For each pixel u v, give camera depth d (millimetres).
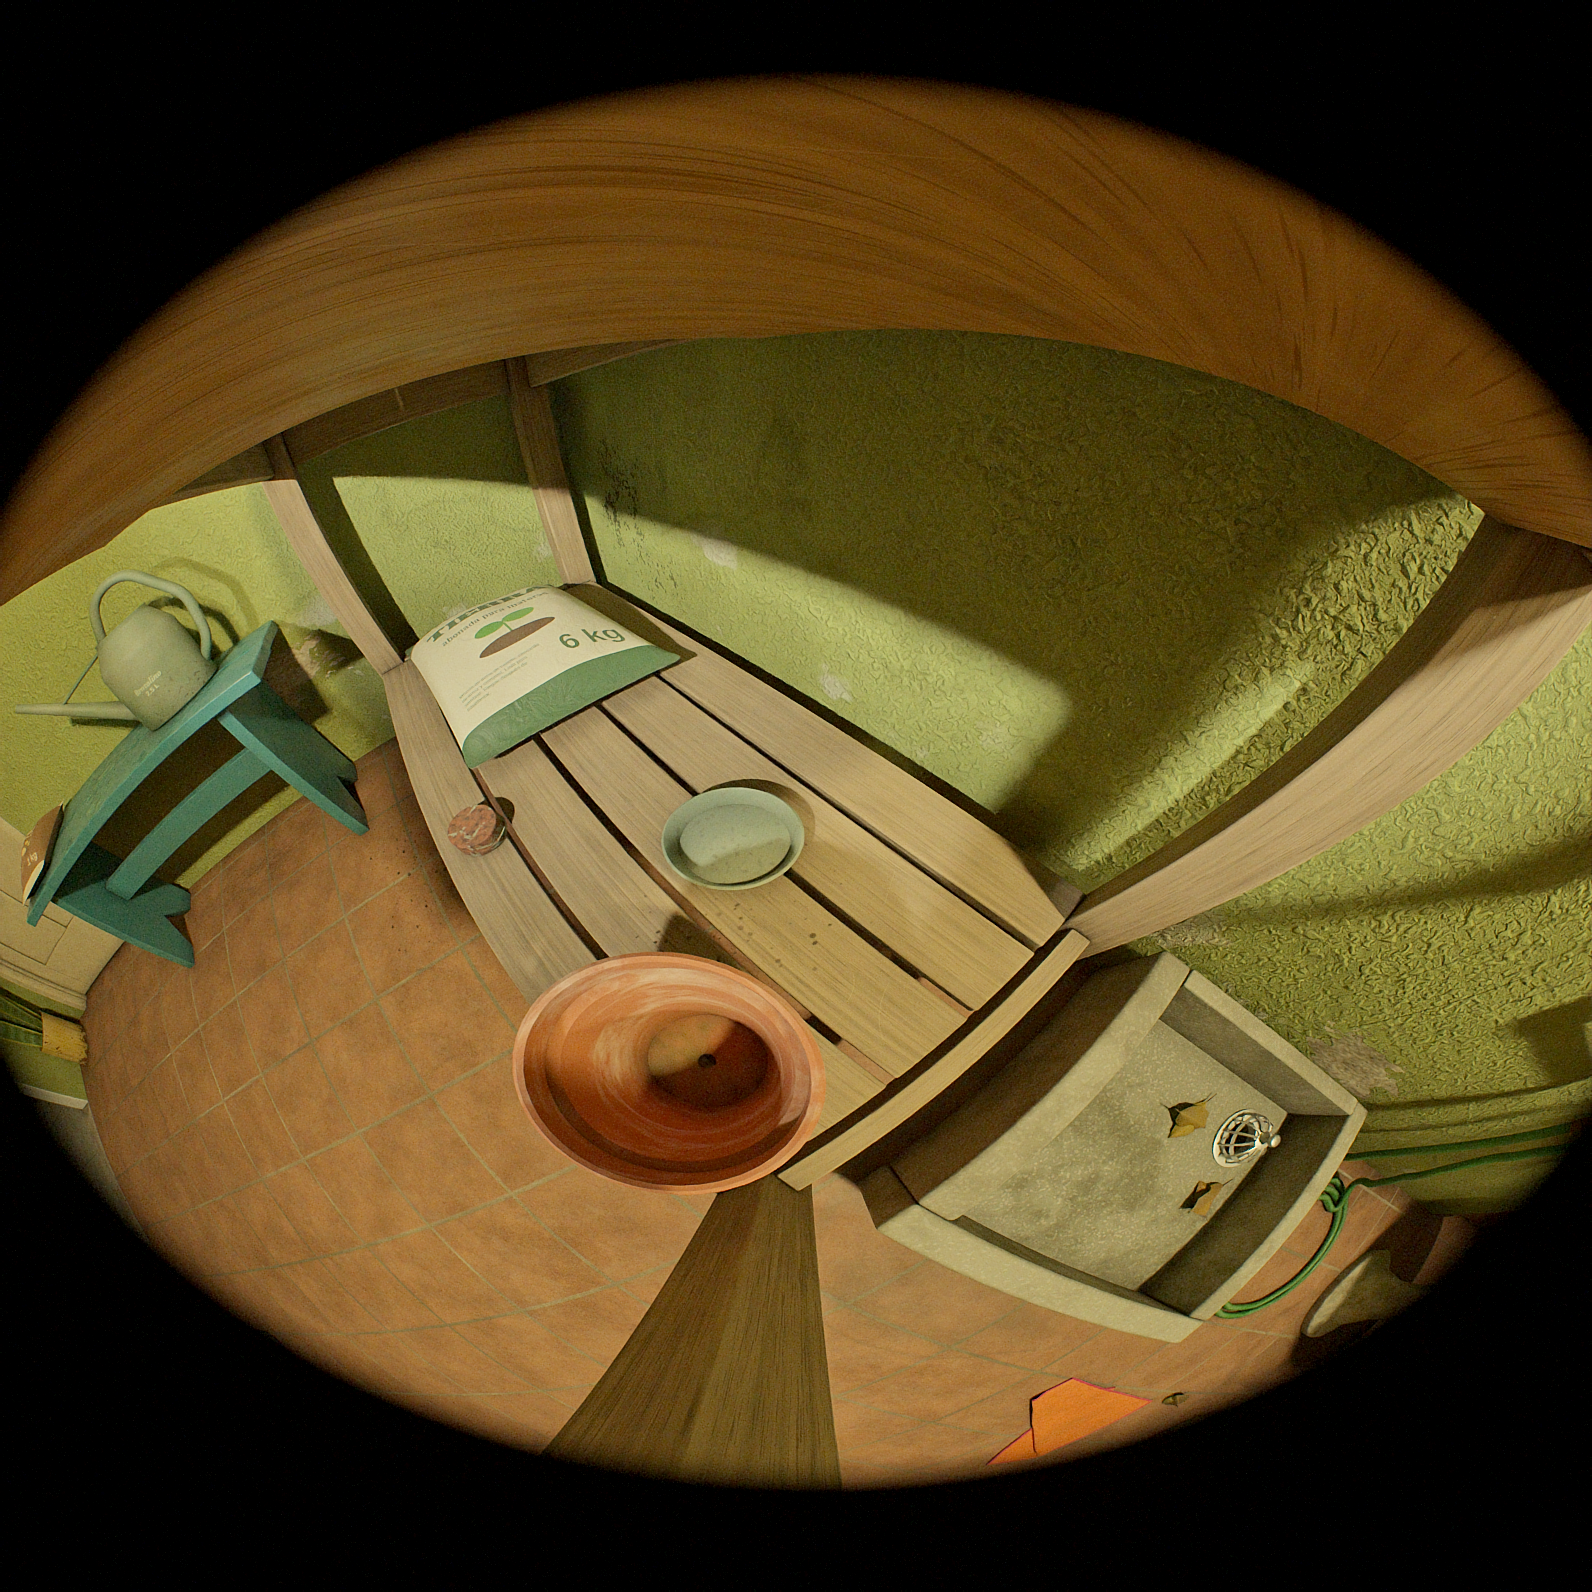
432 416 415
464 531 645
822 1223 339
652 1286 244
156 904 368
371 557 546
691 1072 309
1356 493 103
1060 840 485
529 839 453
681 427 425
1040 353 163
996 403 215
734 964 381
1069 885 435
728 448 411
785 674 672
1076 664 338
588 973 235
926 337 194
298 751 543
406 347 57
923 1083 312
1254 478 145
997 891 432
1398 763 120
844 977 376
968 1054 328
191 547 245
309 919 541
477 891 409
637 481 572
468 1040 468
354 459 381
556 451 573
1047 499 254
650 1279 253
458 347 81
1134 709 323
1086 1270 218
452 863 428
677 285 68
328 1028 423
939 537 342
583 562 801
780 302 102
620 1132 205
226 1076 277
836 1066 323
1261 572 184
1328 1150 200
